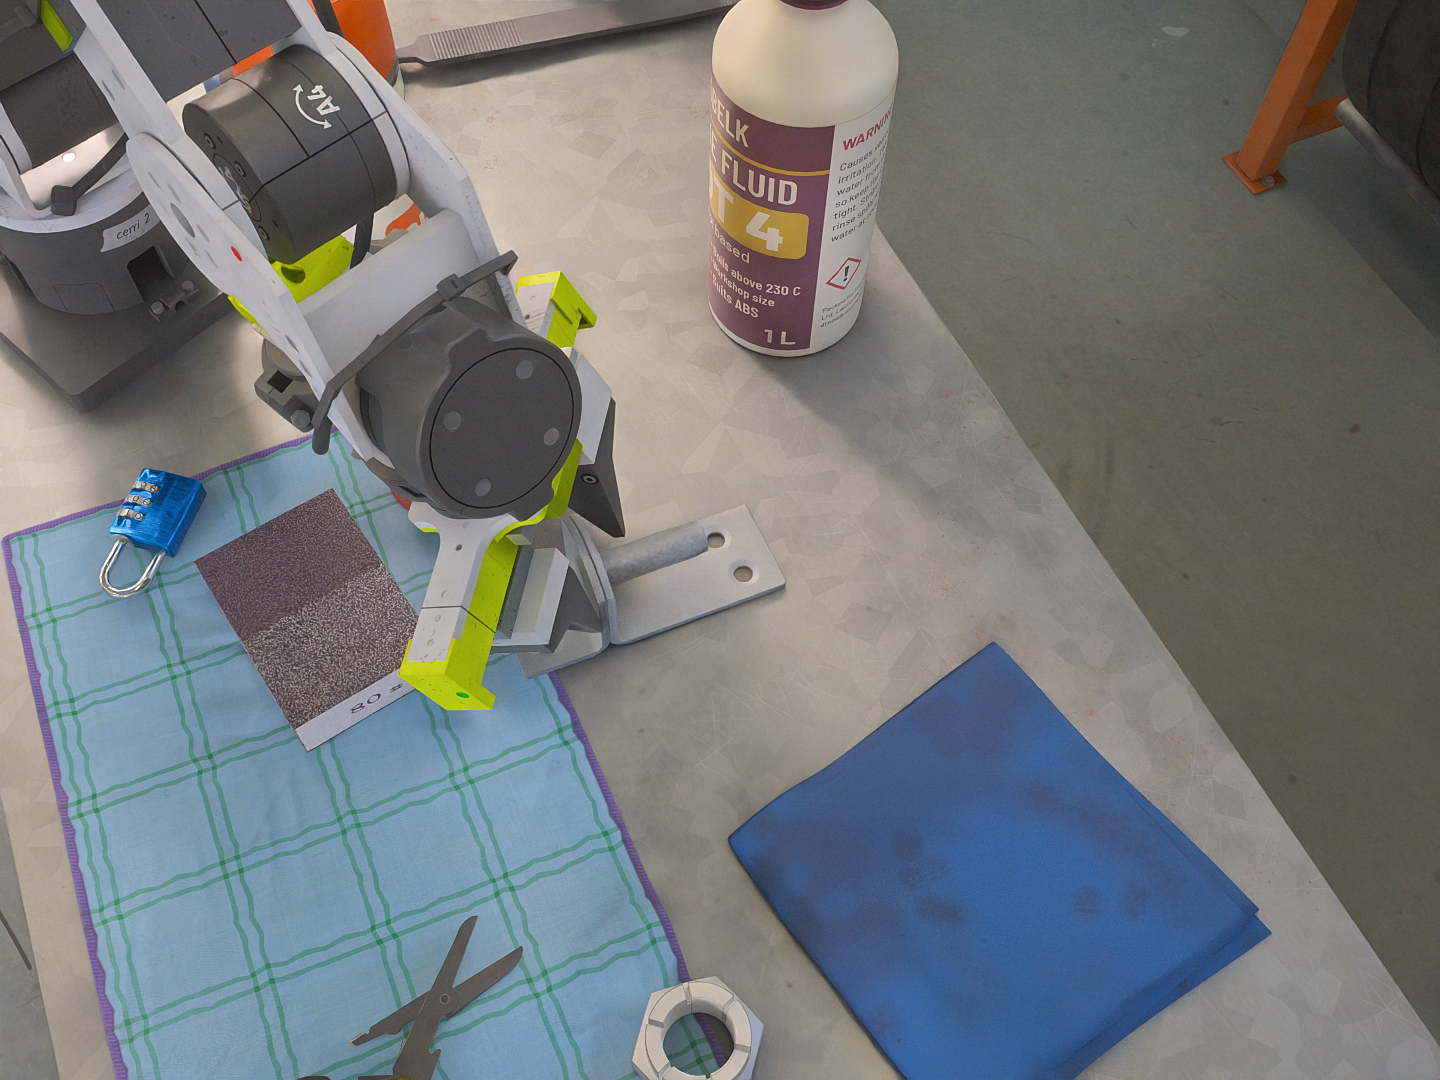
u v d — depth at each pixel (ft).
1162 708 2.087
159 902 1.912
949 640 2.139
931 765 2.004
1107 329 6.251
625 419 2.341
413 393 1.380
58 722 2.044
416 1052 1.776
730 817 1.990
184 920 1.901
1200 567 5.631
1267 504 5.790
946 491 2.278
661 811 1.993
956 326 6.245
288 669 2.000
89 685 2.075
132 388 2.357
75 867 1.935
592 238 2.545
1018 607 2.171
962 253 6.467
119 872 1.933
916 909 1.893
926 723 2.047
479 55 2.736
